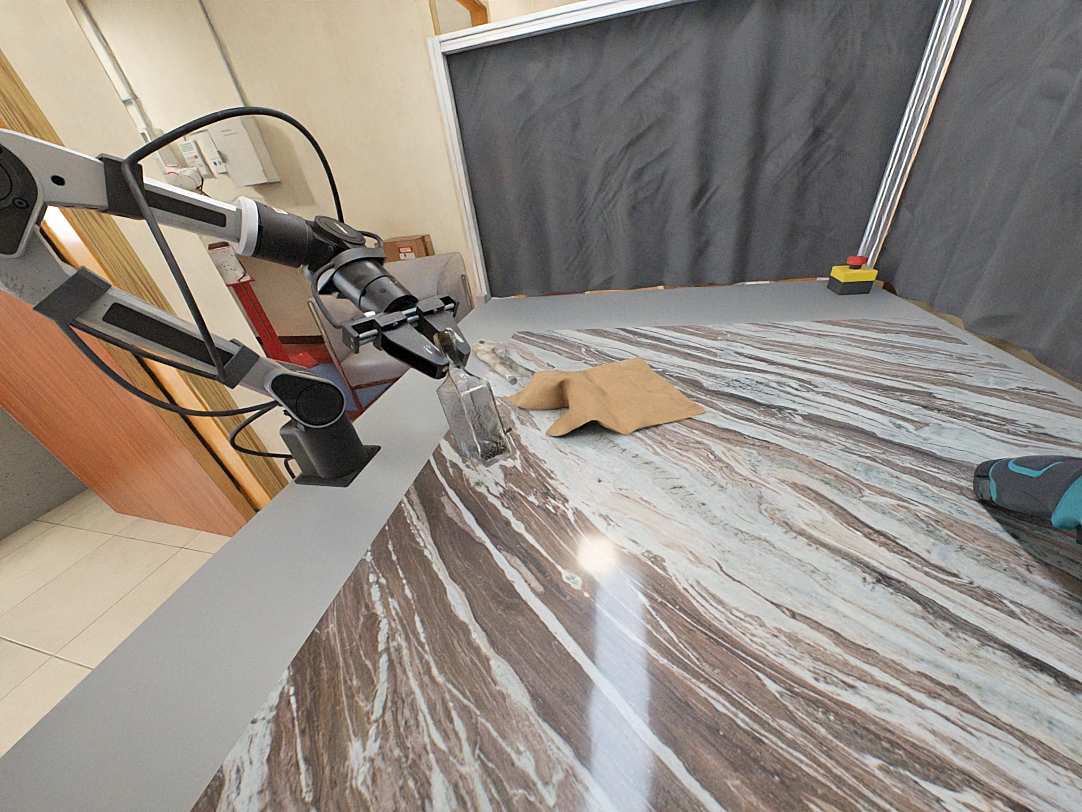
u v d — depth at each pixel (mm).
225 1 2092
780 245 1009
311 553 425
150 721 299
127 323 336
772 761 238
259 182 2530
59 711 312
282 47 2154
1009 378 550
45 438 1399
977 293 682
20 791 269
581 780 241
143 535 1529
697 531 390
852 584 326
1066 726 235
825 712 256
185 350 370
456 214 2455
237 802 251
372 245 2715
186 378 1016
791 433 503
